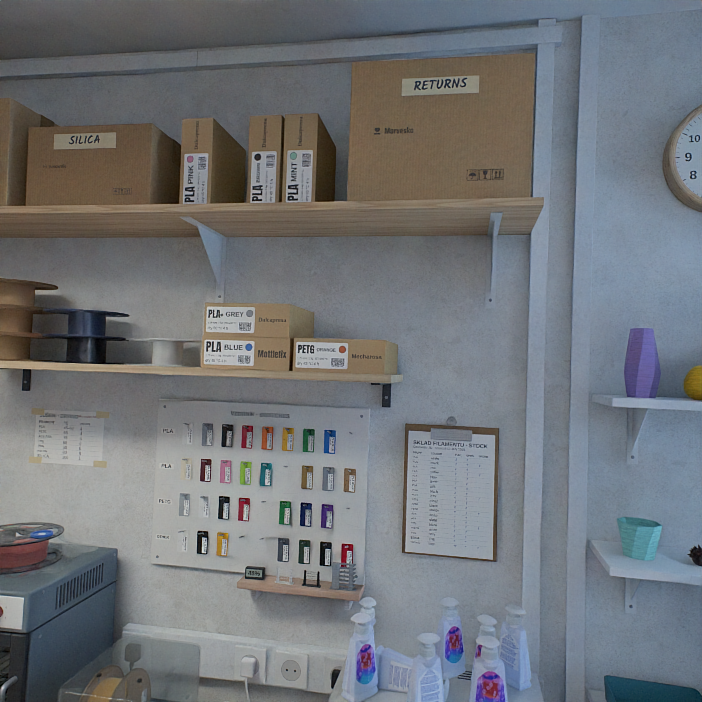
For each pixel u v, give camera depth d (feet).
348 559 4.896
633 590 4.452
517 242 4.791
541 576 4.668
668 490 4.520
